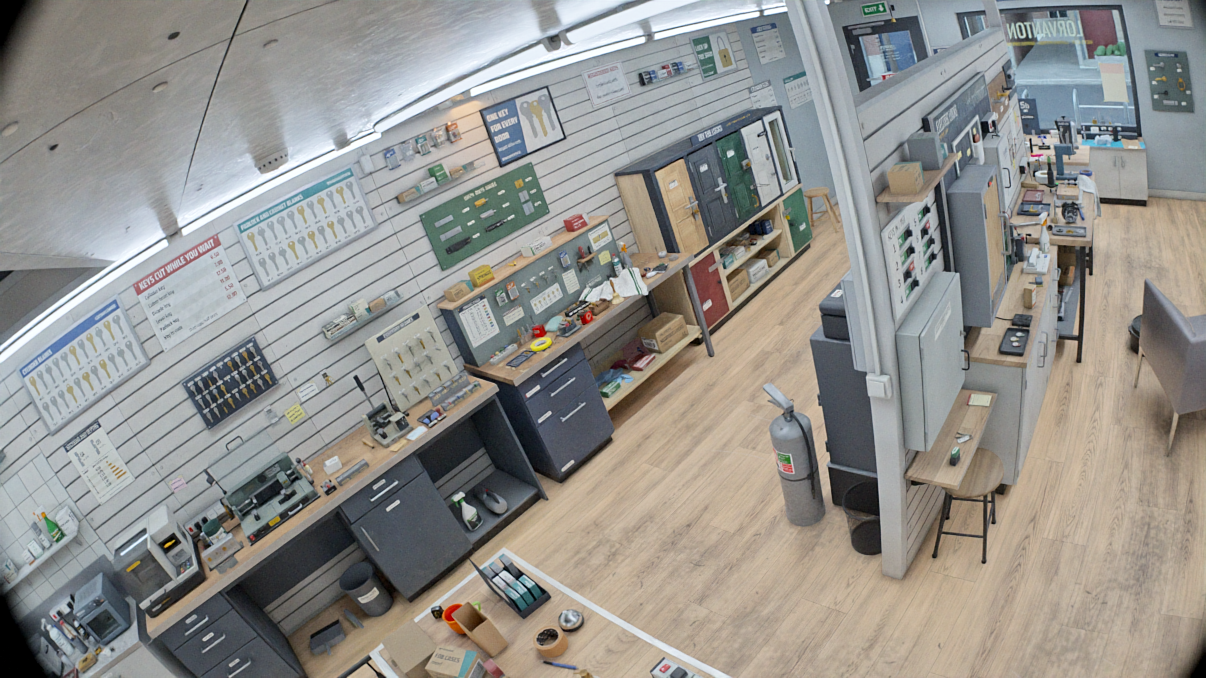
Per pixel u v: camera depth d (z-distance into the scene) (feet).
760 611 8.143
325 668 9.060
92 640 6.369
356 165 10.724
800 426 8.531
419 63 3.089
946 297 6.398
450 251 12.275
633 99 15.417
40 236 1.497
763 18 19.229
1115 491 6.935
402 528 9.977
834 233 20.395
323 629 10.081
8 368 6.088
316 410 10.587
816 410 12.123
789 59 20.445
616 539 10.629
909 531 7.479
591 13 3.727
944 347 6.493
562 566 10.367
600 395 12.987
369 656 6.078
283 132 3.286
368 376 11.314
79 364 7.187
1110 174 14.590
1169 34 11.134
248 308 9.532
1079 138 15.624
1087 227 9.102
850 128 5.138
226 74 1.277
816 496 9.190
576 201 14.473
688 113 16.899
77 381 7.159
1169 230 12.353
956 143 7.072
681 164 14.990
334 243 10.580
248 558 7.969
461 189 12.370
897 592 7.480
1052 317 9.132
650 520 10.826
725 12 9.559
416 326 11.161
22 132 0.642
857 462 8.756
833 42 4.864
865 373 7.851
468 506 11.429
